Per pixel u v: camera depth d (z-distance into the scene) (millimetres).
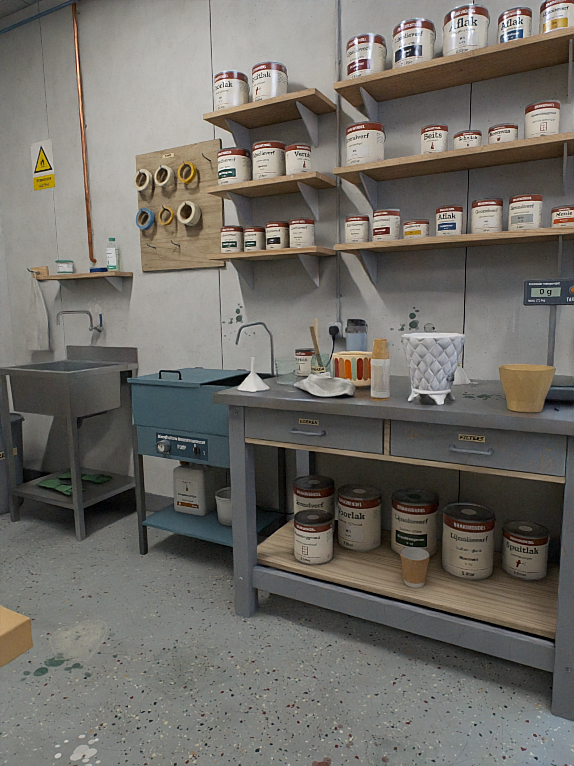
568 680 1513
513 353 2085
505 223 2037
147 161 2812
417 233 2032
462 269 2135
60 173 3164
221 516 2512
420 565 1823
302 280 2486
